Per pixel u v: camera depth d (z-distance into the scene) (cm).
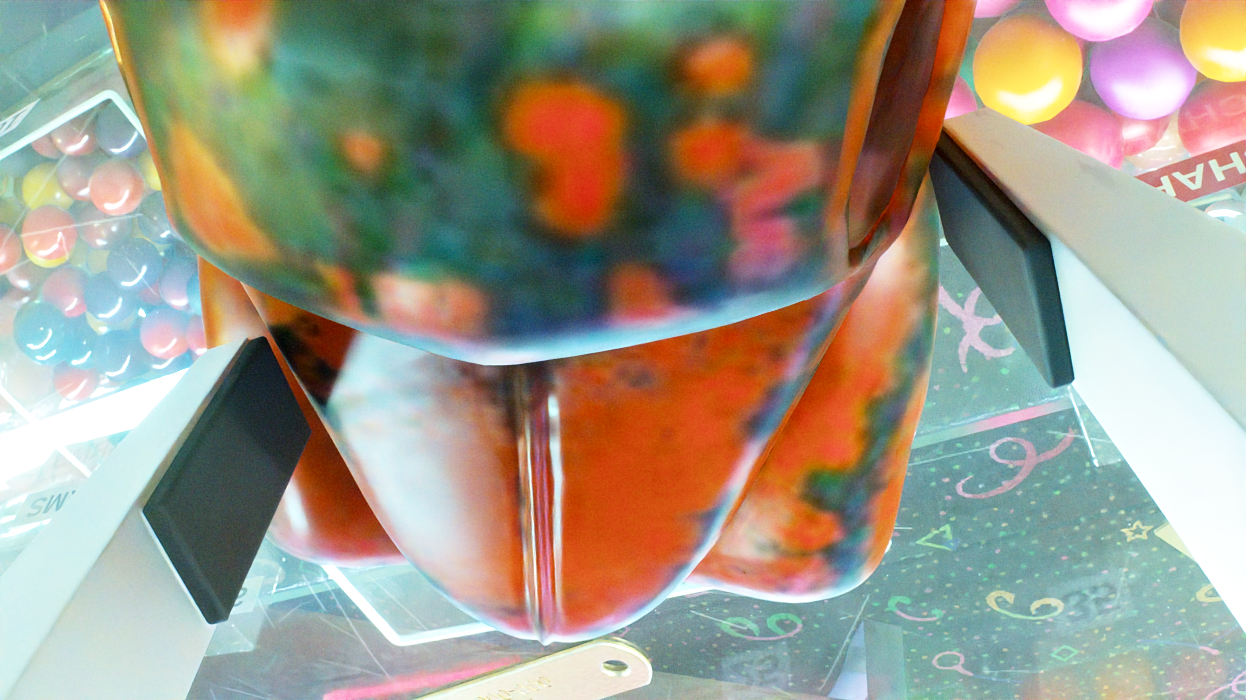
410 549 13.3
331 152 7.4
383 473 12.5
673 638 187.0
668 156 7.4
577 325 8.3
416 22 6.8
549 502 12.4
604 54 6.9
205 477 9.8
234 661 172.3
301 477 13.9
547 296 8.1
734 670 191.9
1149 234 7.6
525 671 22.7
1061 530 164.0
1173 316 6.6
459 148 7.2
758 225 8.0
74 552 8.5
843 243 8.6
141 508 9.0
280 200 7.9
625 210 7.6
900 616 179.4
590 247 7.8
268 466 11.1
